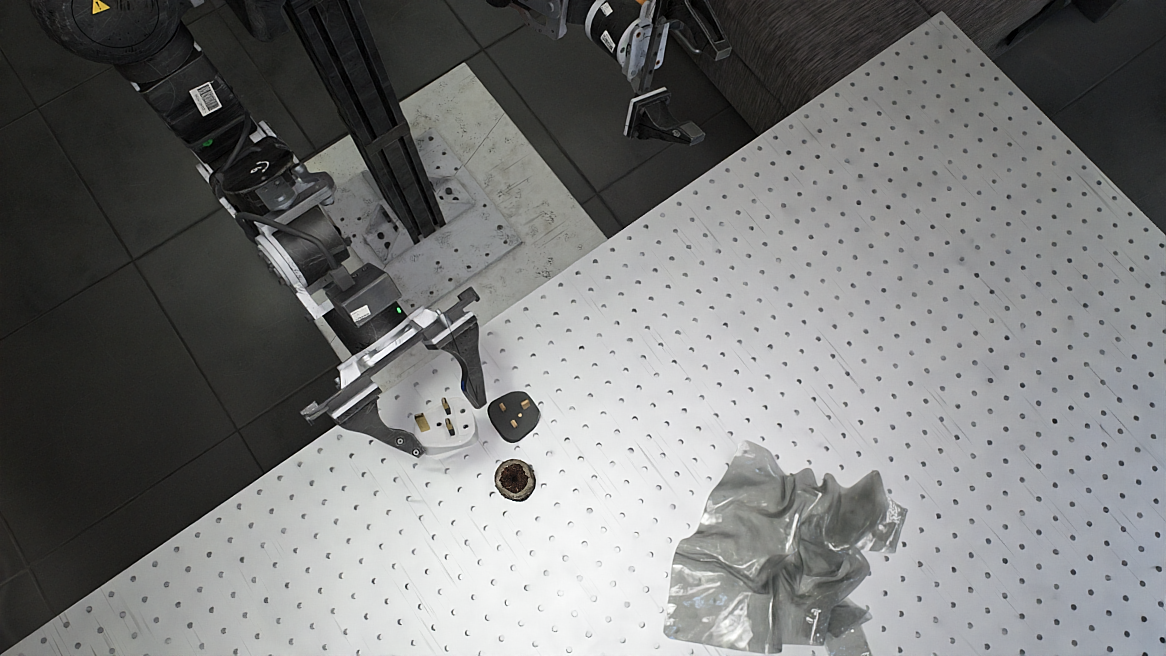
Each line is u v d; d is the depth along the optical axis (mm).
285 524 936
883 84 1096
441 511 941
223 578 920
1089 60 2026
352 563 925
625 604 927
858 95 1092
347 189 1391
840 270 1029
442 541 932
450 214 1357
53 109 1966
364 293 639
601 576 923
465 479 951
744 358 993
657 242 1040
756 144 1071
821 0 1576
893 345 999
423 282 1348
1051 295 1018
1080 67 2020
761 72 1650
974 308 1013
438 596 916
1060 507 949
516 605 914
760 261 1027
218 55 2010
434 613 912
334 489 947
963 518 944
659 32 814
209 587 917
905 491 952
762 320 1006
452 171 1402
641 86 860
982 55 1109
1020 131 1079
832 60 1541
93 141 1945
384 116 1030
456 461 957
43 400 1778
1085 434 972
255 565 924
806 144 1071
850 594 921
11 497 1722
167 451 1750
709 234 1036
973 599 920
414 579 921
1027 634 911
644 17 816
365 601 914
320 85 1990
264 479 950
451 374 985
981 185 1057
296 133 1955
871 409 977
